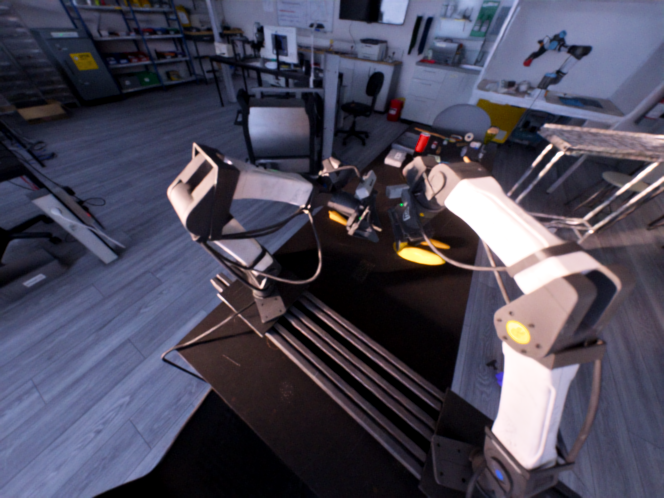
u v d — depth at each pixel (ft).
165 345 4.071
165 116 11.743
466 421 1.539
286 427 1.579
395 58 12.742
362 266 2.608
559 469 0.995
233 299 2.073
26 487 2.835
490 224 1.025
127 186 7.337
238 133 10.744
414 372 1.749
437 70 10.529
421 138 4.304
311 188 1.551
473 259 2.778
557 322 0.762
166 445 3.168
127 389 3.590
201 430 2.152
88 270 5.069
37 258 4.973
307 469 1.442
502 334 0.970
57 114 10.399
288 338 1.876
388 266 2.629
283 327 1.938
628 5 6.673
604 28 7.120
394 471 1.457
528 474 0.979
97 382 3.632
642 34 6.813
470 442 1.464
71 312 4.393
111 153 8.769
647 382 4.078
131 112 11.875
